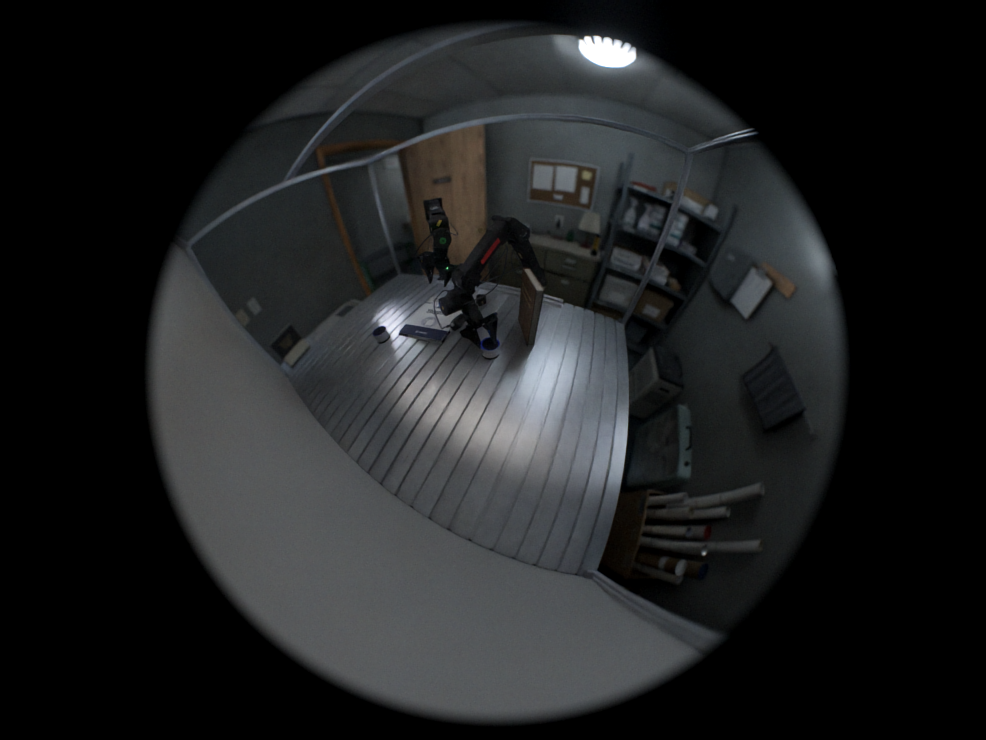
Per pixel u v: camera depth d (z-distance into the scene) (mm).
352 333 750
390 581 94
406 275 1101
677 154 426
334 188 1305
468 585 144
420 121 793
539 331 725
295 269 783
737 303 515
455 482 406
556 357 642
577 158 898
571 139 765
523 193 1358
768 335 313
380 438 464
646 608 82
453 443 467
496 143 977
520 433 484
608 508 349
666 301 1217
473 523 347
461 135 799
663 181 696
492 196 1475
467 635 59
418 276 1074
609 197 1072
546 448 457
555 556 292
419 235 1812
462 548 263
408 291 952
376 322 789
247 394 160
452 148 915
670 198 624
